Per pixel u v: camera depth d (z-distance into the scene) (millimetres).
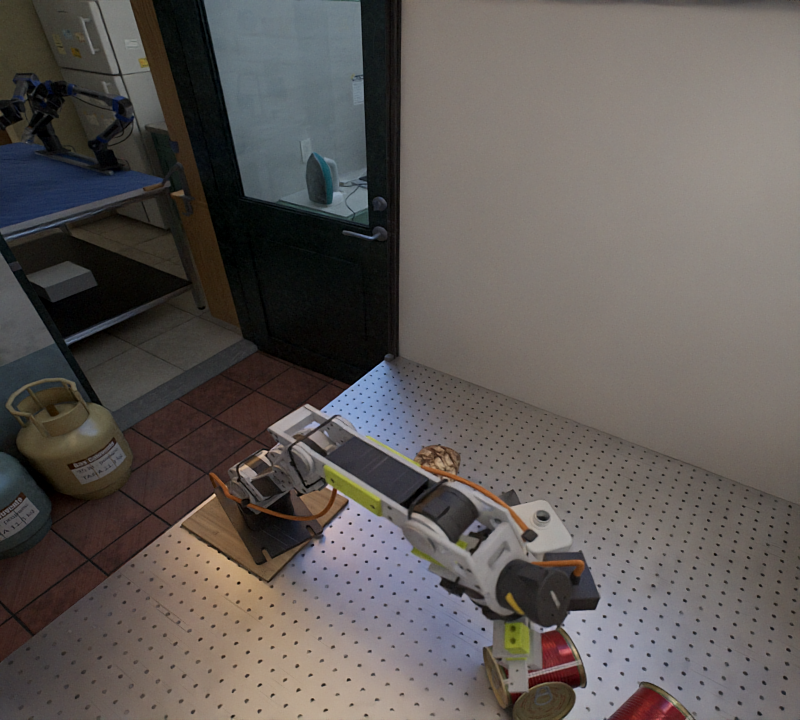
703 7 678
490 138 934
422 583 909
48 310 2774
